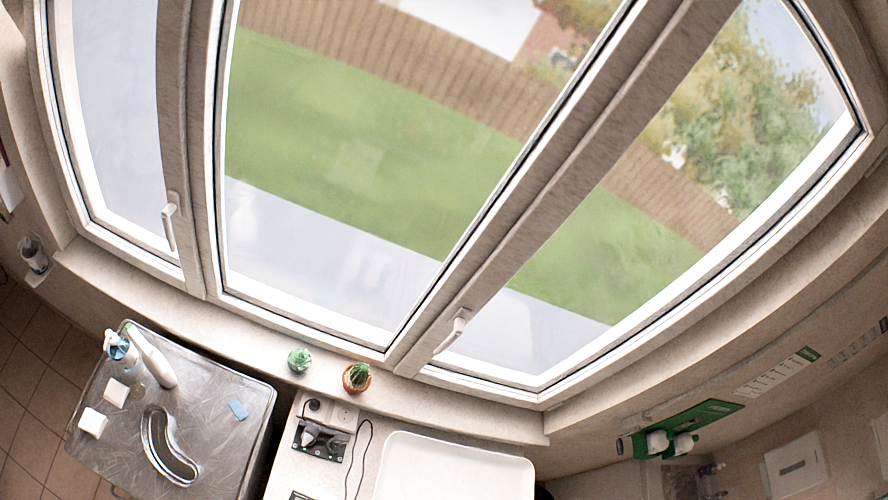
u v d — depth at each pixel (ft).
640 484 4.112
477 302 2.371
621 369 2.898
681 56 1.134
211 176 2.031
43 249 2.463
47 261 2.523
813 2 0.758
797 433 3.270
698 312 2.236
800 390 2.833
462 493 3.080
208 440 2.414
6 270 3.562
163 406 2.380
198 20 1.257
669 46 1.119
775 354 2.202
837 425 2.662
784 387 2.725
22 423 2.564
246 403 2.804
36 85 1.336
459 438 3.664
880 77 0.835
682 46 1.104
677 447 3.410
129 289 2.664
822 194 1.403
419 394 3.441
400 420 3.543
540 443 3.582
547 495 4.452
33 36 1.067
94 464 1.684
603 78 1.334
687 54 1.121
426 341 2.810
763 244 1.796
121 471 1.804
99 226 2.544
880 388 2.178
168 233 2.022
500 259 2.060
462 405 3.551
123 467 1.837
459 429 3.352
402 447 3.192
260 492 4.302
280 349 3.114
